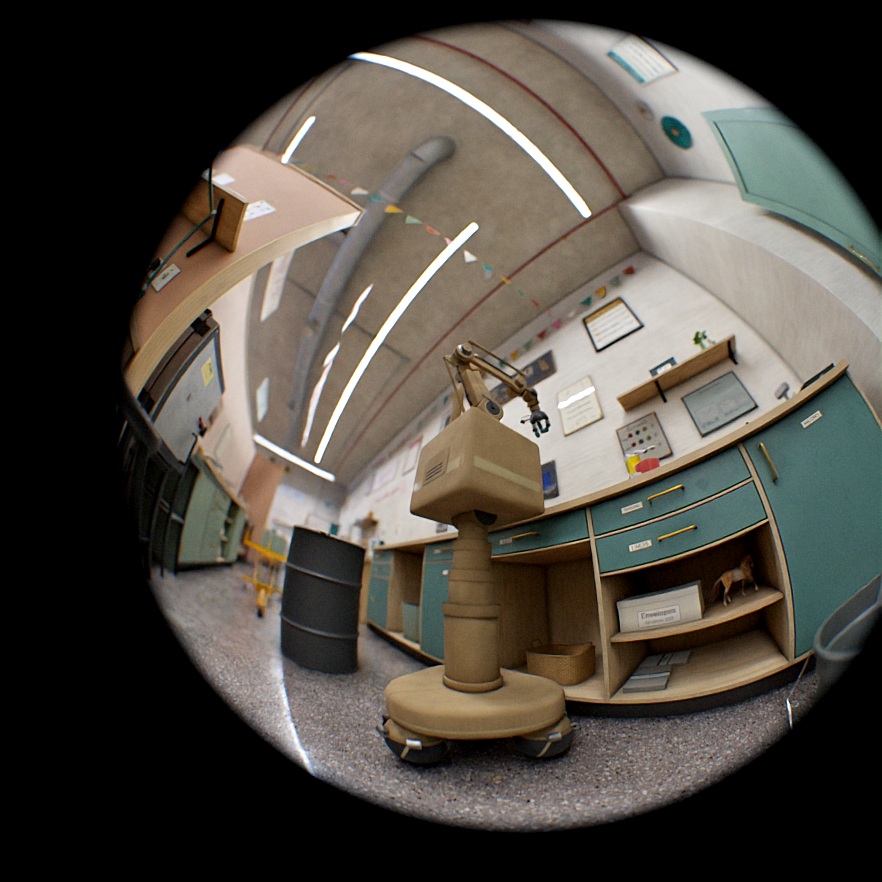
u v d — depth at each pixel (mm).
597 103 844
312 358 2924
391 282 2554
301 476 6231
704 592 761
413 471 3516
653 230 1626
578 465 1648
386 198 1464
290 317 2543
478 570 604
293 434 4394
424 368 3751
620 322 2000
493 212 2025
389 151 1192
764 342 1008
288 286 2141
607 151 1372
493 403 1052
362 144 990
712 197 891
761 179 333
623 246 2322
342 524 5904
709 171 871
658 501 710
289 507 5427
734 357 1115
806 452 399
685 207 1049
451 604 537
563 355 2349
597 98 780
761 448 527
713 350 1151
